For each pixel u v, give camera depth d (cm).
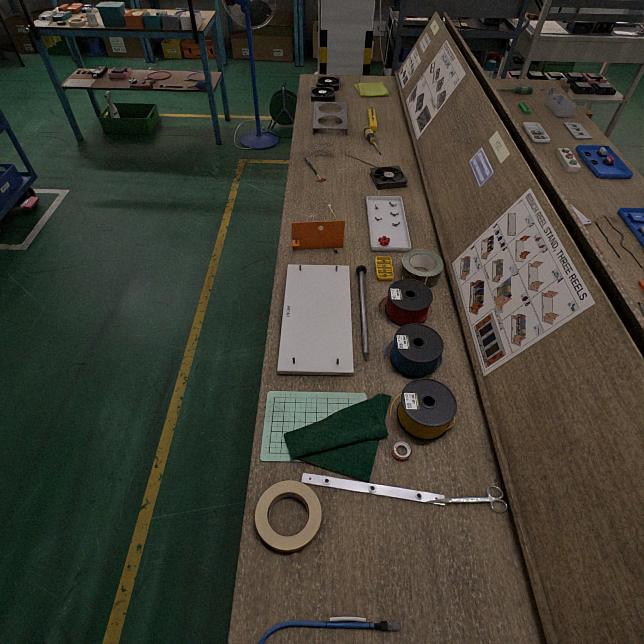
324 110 208.9
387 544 81.4
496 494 87.9
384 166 174.5
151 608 140.6
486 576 78.1
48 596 142.3
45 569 147.4
